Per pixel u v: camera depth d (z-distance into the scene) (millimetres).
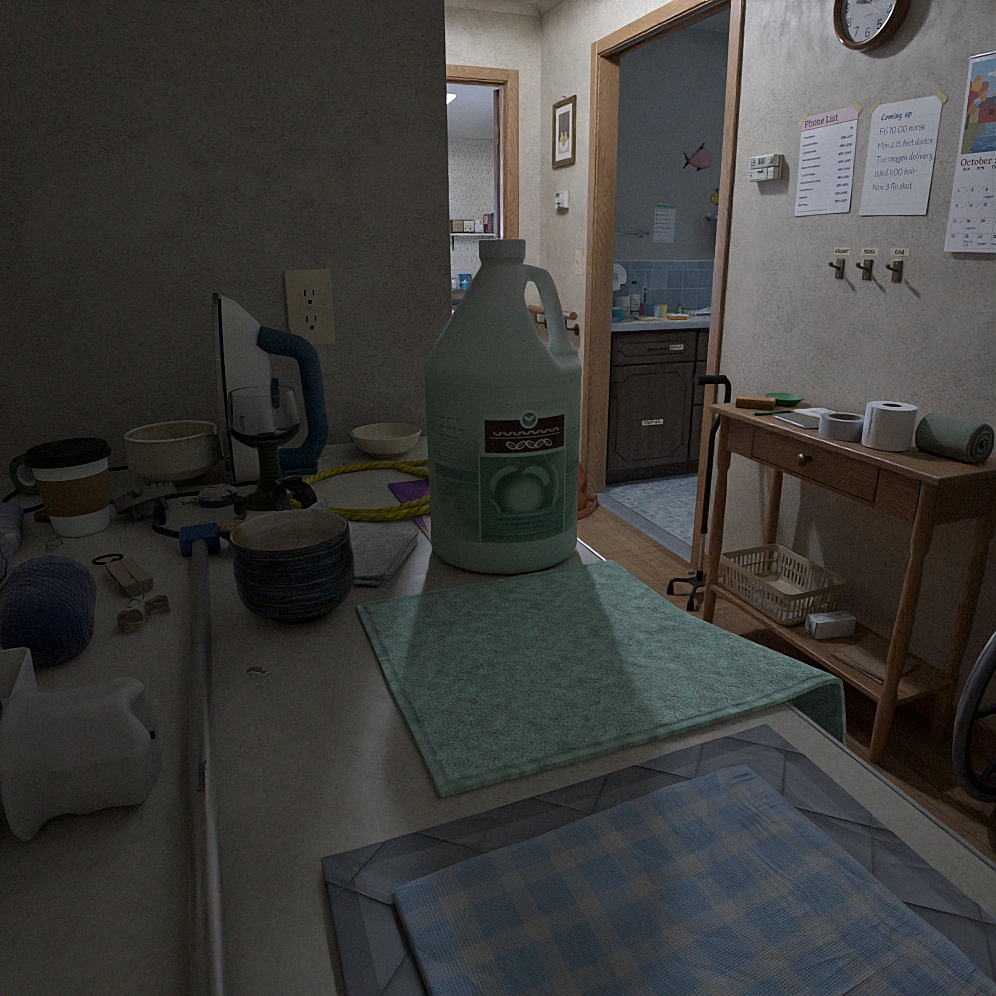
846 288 2000
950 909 324
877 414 1642
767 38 2136
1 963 305
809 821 378
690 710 484
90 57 902
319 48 997
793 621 2030
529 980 293
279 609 575
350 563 608
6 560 658
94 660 552
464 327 650
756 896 332
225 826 390
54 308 977
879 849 362
